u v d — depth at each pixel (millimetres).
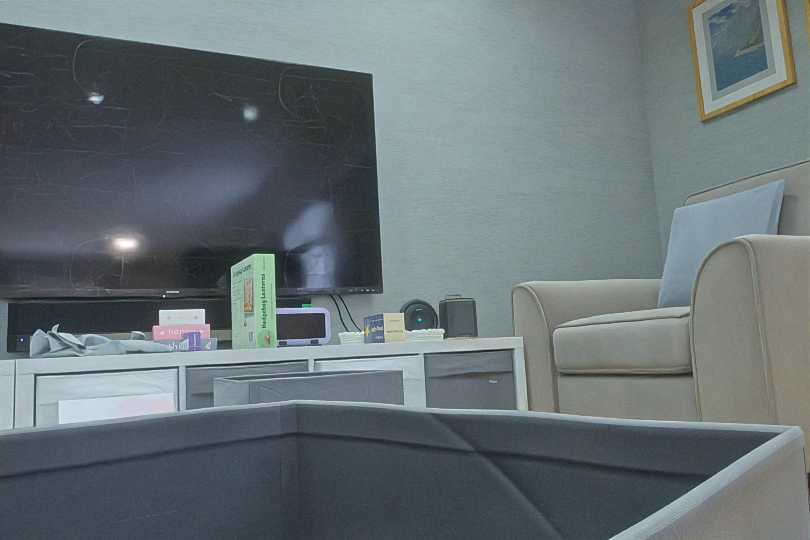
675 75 3027
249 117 2289
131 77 2144
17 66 2009
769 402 1429
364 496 433
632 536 150
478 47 2825
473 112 2766
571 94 3004
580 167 2965
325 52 2522
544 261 2808
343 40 2561
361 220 2408
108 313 1994
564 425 336
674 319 1672
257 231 2243
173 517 407
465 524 379
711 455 286
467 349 2126
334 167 2394
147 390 1708
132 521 389
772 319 1462
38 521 353
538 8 2996
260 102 2313
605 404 1904
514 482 357
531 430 351
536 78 2933
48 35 2058
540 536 344
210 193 2196
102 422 382
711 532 184
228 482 436
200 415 426
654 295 2396
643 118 3171
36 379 1623
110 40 2133
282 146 2323
